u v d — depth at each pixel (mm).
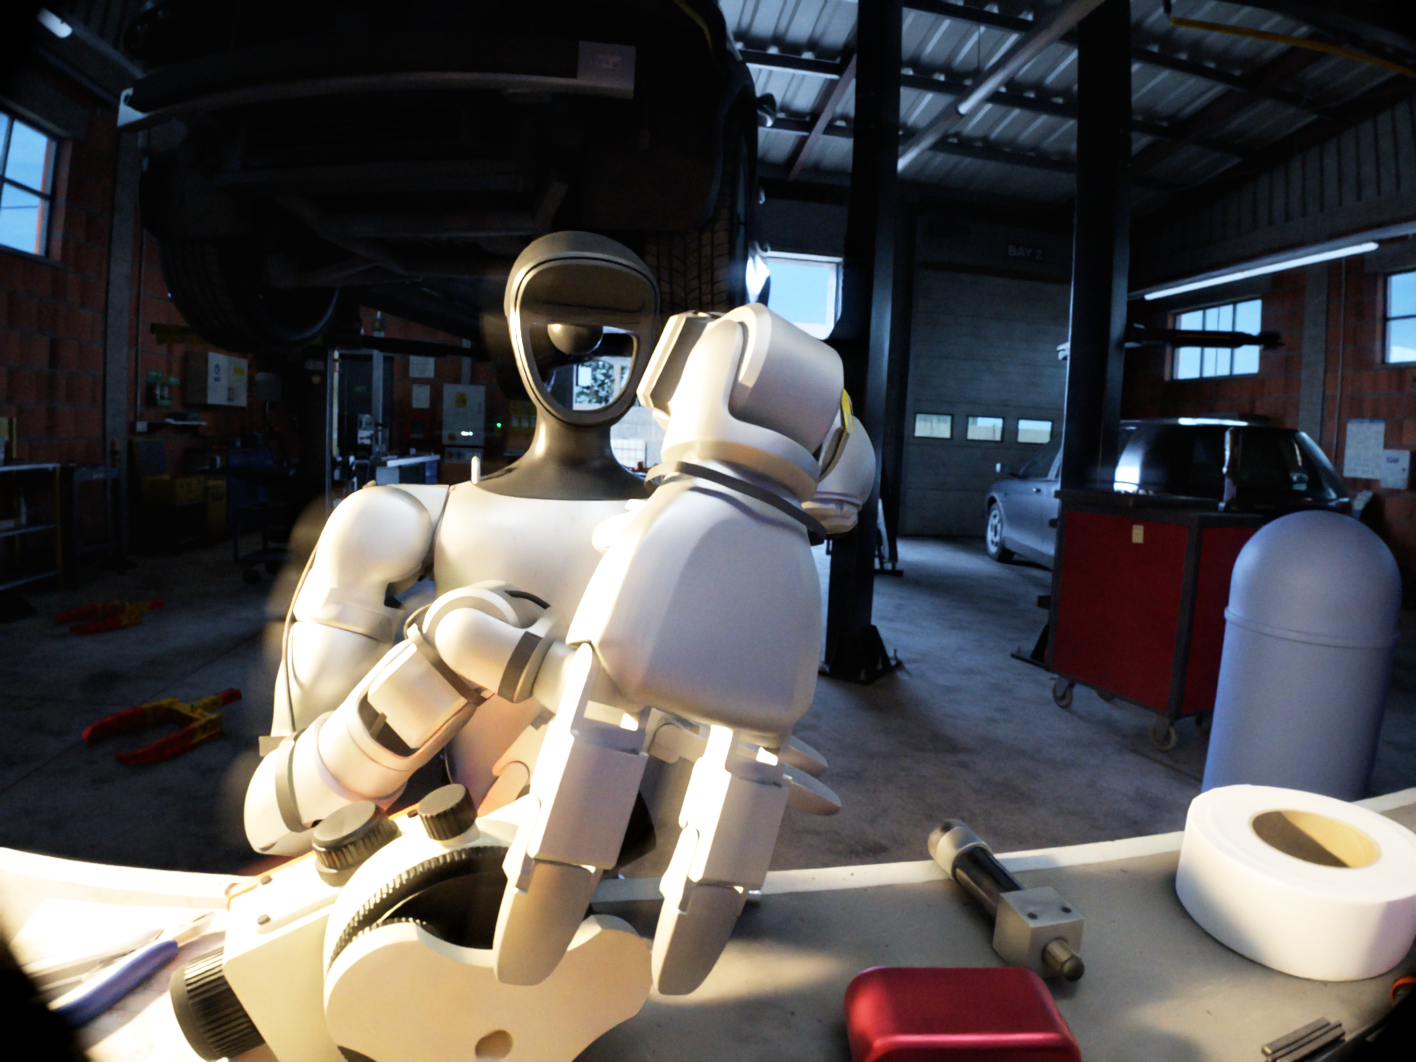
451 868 264
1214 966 369
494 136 1769
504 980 208
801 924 416
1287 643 1812
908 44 6602
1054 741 2961
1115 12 3647
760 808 241
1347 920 338
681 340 302
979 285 10008
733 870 235
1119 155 3716
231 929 273
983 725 3126
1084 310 3927
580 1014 253
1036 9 5992
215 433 7095
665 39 2450
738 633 235
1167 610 2792
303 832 417
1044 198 9604
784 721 242
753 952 390
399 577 500
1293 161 7595
